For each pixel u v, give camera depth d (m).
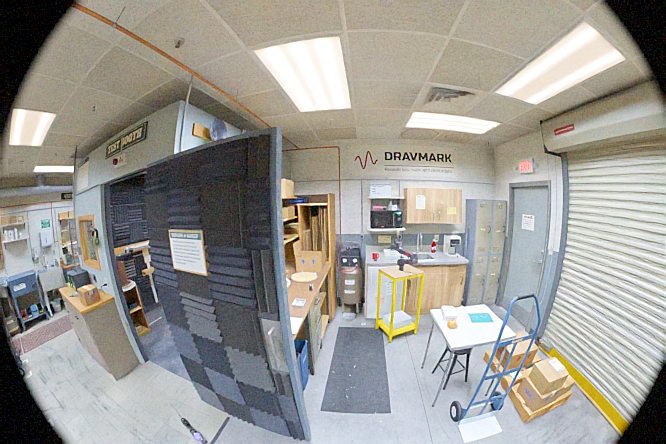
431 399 1.437
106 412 0.612
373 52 1.079
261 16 0.682
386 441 1.063
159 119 1.041
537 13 0.350
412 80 1.408
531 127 1.790
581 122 0.913
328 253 3.169
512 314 2.507
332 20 0.779
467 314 1.644
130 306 1.923
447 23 0.695
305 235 3.051
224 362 1.056
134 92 0.948
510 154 2.557
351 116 2.301
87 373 0.857
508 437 0.755
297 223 3.197
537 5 0.302
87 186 1.242
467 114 1.914
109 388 0.891
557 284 1.565
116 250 2.110
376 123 2.525
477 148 3.065
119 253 2.167
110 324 1.225
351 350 2.324
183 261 0.978
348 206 3.435
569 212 1.446
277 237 0.865
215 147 0.850
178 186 0.927
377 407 1.438
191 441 0.824
